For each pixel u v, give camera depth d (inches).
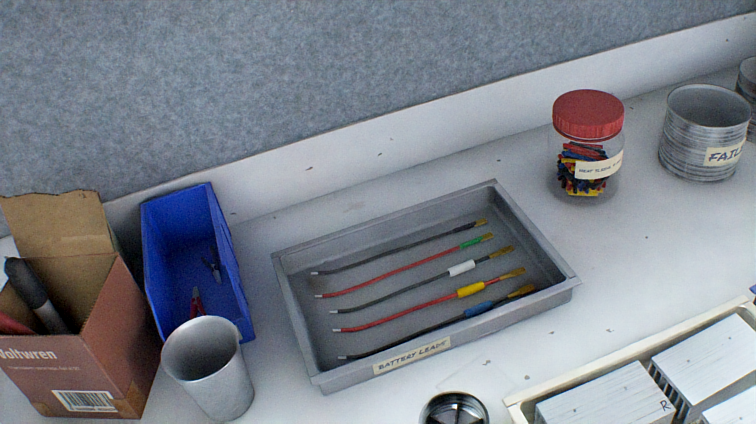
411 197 27.35
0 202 19.06
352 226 24.58
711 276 21.79
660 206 24.94
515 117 29.41
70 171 23.27
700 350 18.01
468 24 25.70
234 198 26.61
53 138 22.22
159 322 20.79
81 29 20.28
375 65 25.37
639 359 18.86
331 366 20.86
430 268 23.75
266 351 21.87
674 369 17.66
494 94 28.15
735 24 30.78
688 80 32.02
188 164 25.04
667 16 29.12
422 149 28.62
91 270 20.34
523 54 27.60
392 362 20.21
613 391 17.43
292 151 26.24
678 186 25.72
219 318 19.38
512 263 23.41
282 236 26.46
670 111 25.01
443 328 20.26
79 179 23.62
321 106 25.65
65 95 21.44
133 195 24.75
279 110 25.07
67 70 20.94
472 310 21.53
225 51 22.75
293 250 23.96
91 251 19.81
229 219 27.17
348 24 23.86
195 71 22.79
